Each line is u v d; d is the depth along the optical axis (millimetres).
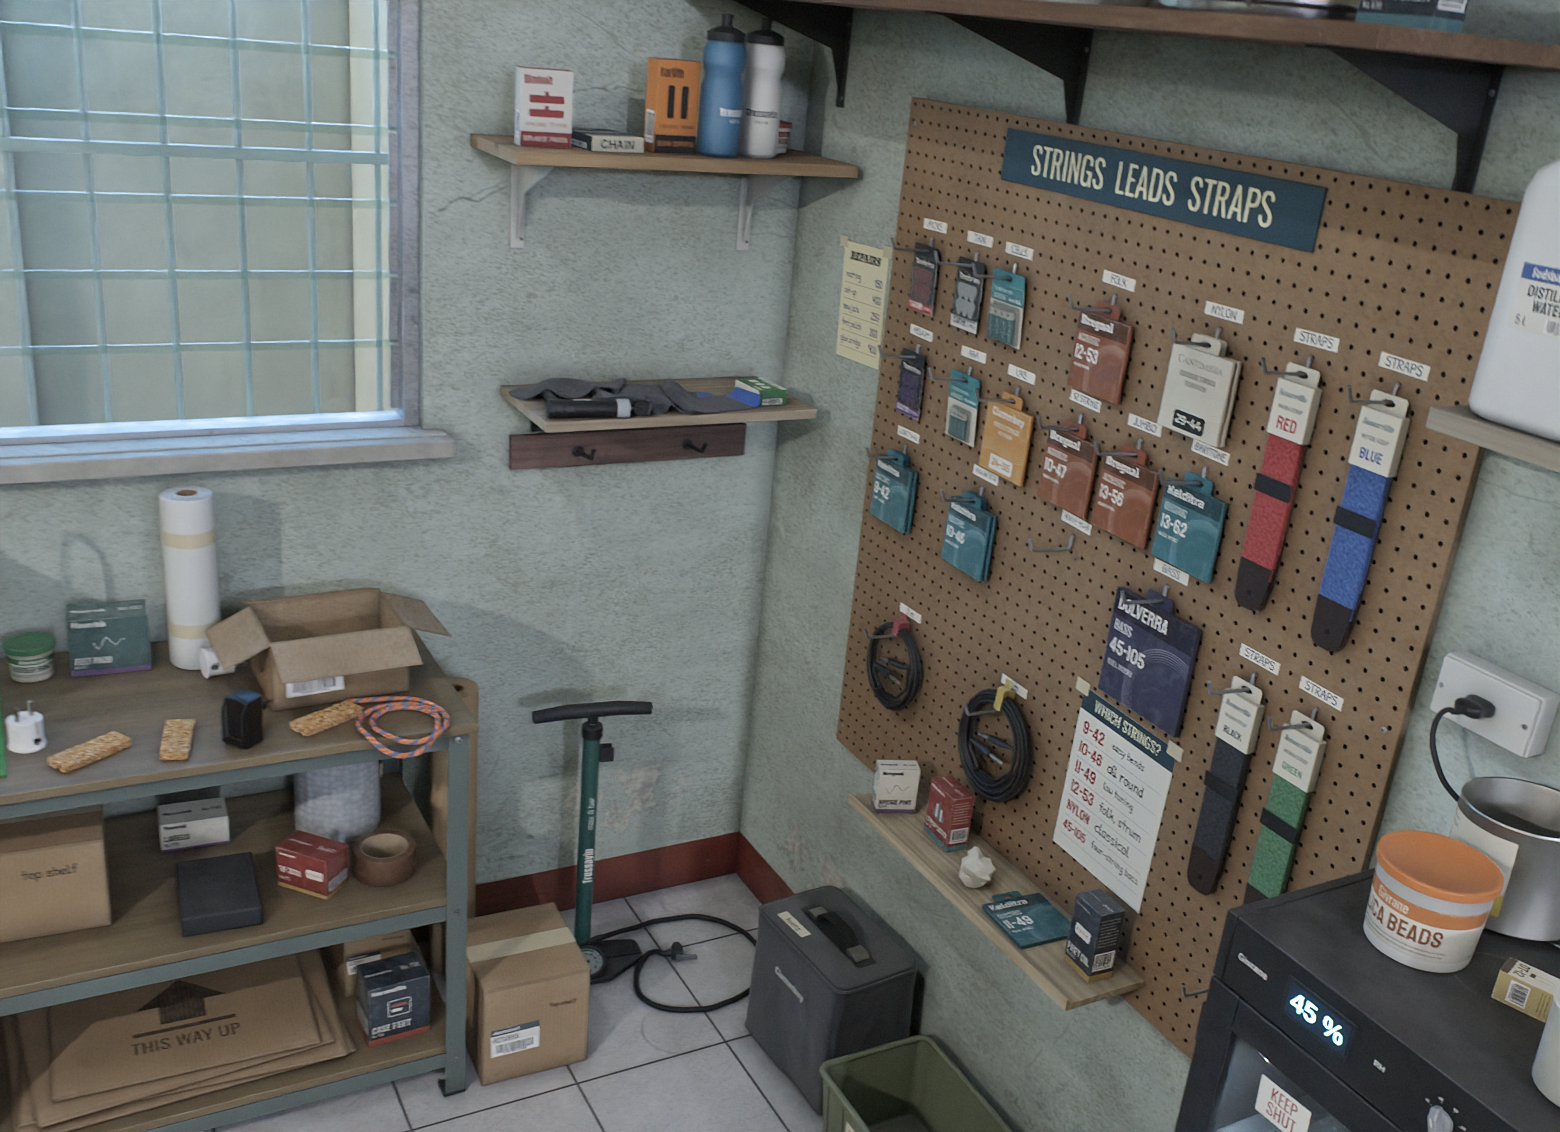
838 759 2857
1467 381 1535
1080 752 2160
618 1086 2642
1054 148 2075
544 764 2972
